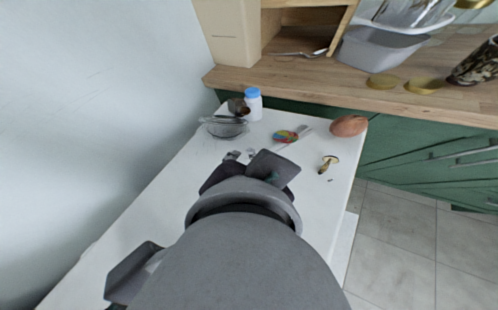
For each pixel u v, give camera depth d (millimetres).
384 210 924
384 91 317
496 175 447
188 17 335
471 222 837
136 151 382
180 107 441
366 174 800
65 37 202
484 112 259
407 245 822
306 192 282
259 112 362
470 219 844
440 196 749
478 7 291
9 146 204
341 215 256
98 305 234
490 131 312
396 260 796
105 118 287
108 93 273
